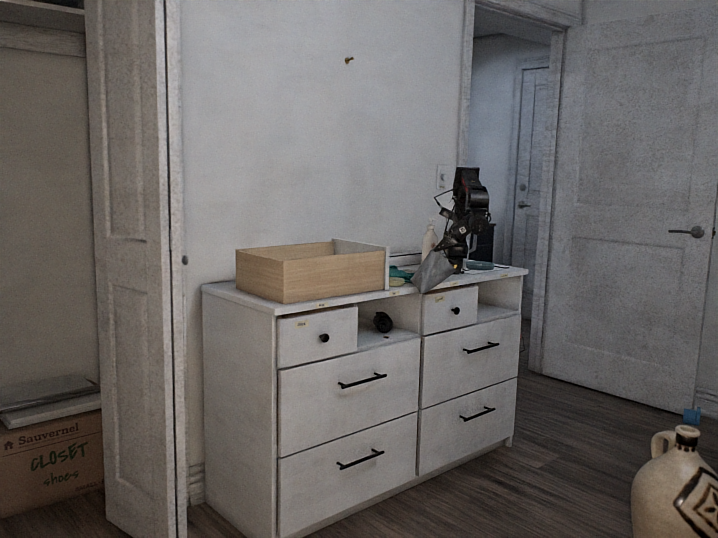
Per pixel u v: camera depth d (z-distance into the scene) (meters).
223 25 2.159
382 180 2.752
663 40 3.166
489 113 5.344
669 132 3.185
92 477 2.375
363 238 2.724
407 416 2.326
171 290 1.857
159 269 1.817
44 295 2.589
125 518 2.095
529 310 5.221
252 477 2.056
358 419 2.158
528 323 5.168
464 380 2.529
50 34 2.456
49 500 2.282
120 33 1.814
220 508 2.245
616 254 3.444
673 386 3.280
